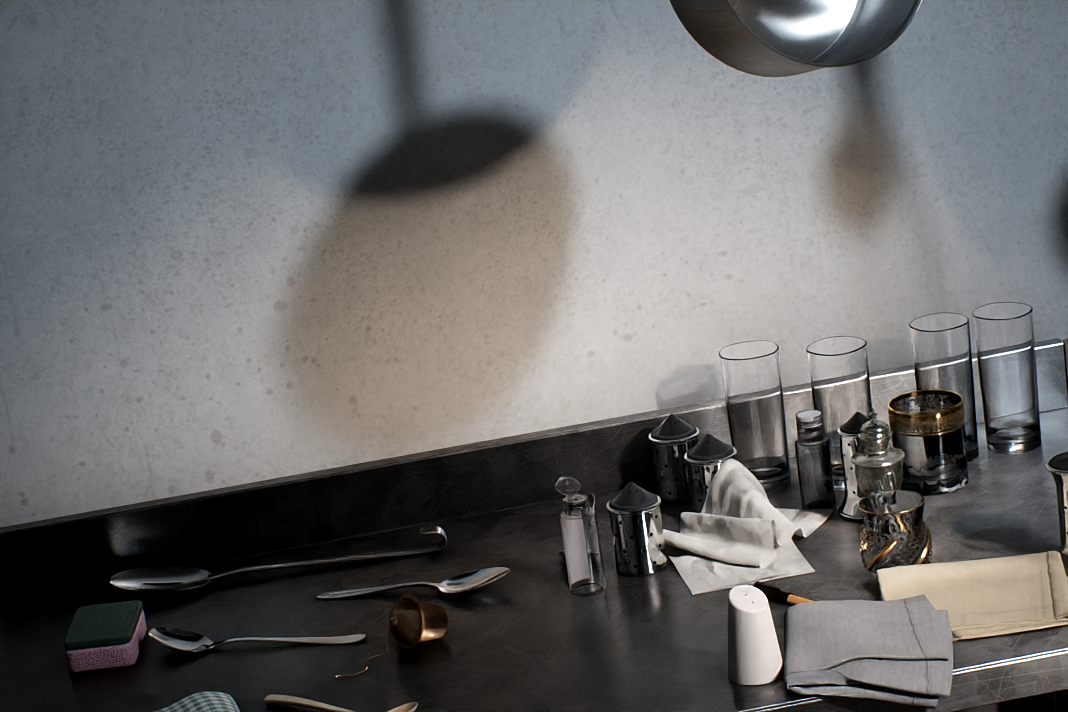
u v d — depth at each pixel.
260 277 2.997
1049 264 3.145
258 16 2.922
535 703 2.579
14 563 2.984
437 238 3.018
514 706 2.578
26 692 2.754
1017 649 2.556
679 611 2.738
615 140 3.022
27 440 3.002
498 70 2.980
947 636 2.584
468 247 3.027
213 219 2.972
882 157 3.078
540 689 2.606
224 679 2.722
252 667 2.741
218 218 2.972
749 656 2.549
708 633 2.679
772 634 2.555
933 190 3.098
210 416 3.029
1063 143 3.109
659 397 3.110
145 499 3.042
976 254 3.127
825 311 3.115
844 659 2.531
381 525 3.042
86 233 2.953
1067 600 2.608
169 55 2.918
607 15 2.984
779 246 3.086
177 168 2.951
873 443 2.827
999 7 3.054
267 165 2.966
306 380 3.036
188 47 2.919
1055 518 2.839
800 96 3.044
